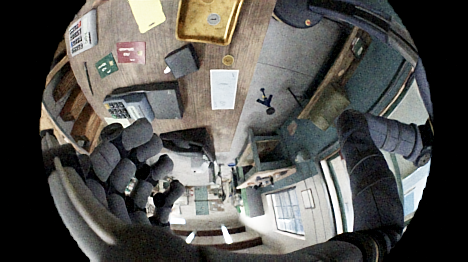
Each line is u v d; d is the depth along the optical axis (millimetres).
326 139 1226
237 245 2542
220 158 3218
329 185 1103
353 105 825
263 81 1341
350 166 115
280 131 2263
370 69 526
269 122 2086
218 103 334
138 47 151
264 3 131
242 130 2179
